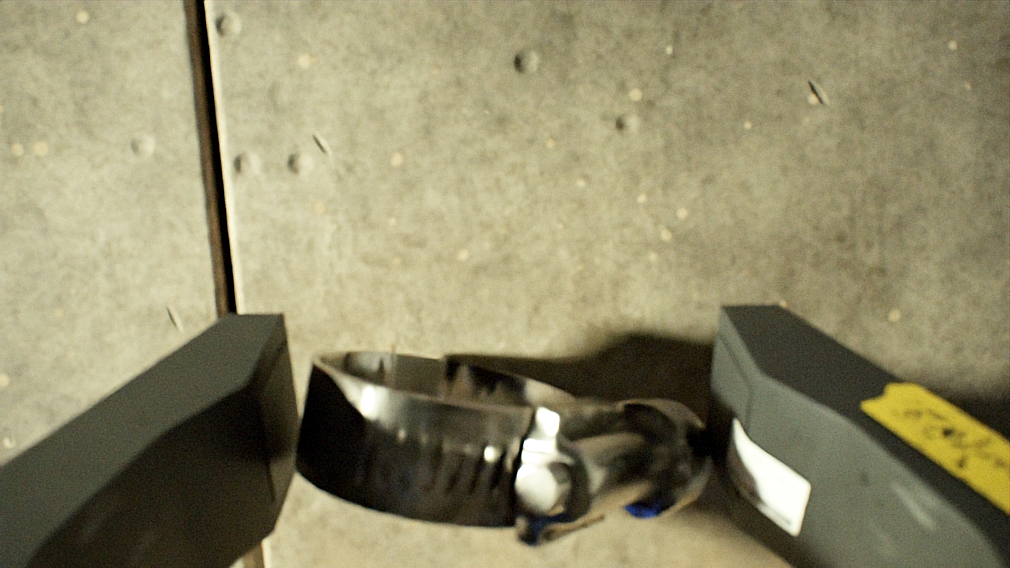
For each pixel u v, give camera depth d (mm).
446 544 144
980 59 144
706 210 143
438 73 141
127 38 139
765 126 143
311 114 141
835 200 144
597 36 142
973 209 145
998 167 144
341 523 143
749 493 107
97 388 141
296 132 141
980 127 144
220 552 104
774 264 144
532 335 143
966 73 144
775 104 143
